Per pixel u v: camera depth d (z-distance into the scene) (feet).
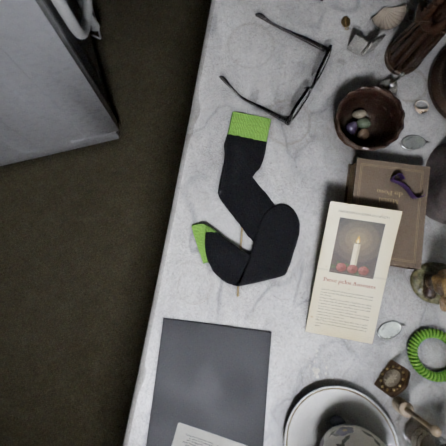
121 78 5.307
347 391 2.259
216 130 2.488
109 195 5.128
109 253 5.042
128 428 2.293
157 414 2.289
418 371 2.286
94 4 5.421
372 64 2.532
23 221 5.092
